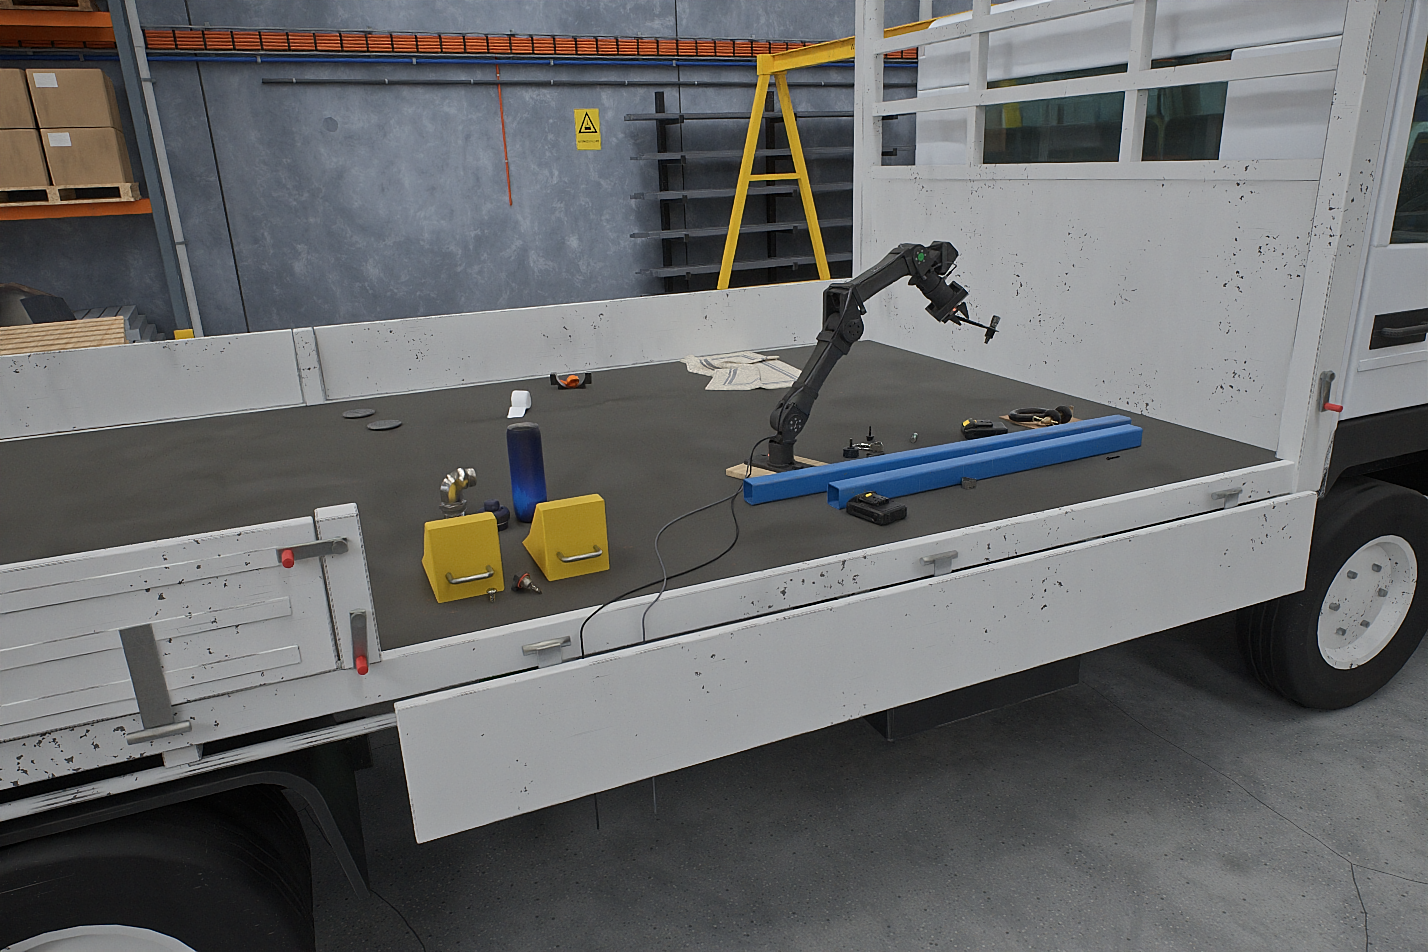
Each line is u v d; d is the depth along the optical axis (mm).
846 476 2209
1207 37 2521
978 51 3122
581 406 3066
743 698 1732
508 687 1543
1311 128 2308
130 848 1547
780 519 2045
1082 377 2929
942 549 1919
